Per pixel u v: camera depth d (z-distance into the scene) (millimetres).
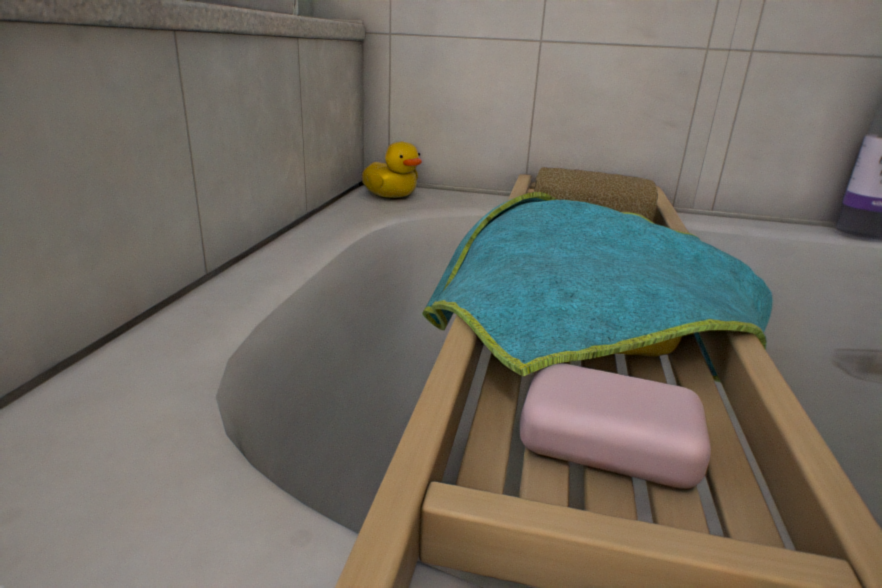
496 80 742
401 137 799
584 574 205
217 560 220
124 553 221
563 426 255
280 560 221
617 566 200
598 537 201
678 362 361
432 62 751
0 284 296
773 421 272
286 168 592
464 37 730
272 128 552
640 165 745
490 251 429
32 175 306
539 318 331
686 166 733
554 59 717
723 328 337
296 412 456
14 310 306
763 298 423
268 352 417
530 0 697
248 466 274
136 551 222
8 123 289
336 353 536
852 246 667
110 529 231
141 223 393
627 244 427
